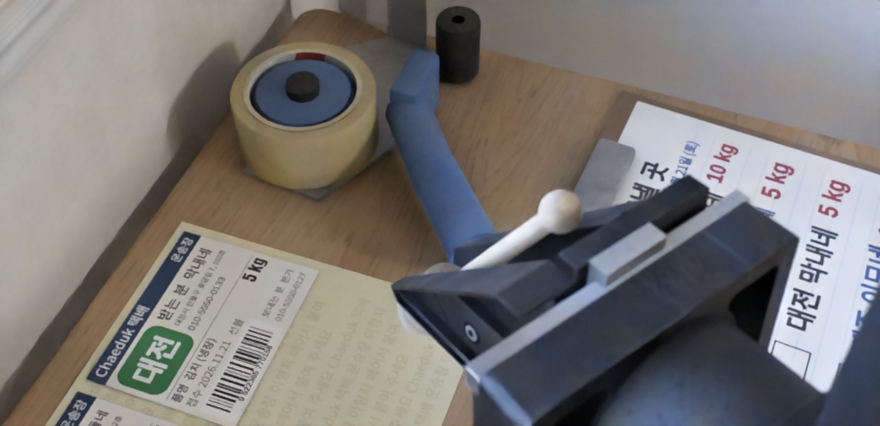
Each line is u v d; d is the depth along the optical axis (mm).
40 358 683
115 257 739
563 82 822
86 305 720
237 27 822
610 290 275
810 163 764
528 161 767
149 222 728
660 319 268
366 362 654
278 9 883
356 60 759
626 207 303
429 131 724
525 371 257
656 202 292
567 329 266
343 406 634
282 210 735
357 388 642
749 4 839
